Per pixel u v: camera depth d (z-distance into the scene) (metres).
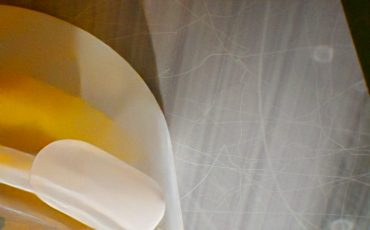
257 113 0.263
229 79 0.257
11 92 0.211
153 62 0.255
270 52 0.251
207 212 0.285
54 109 0.211
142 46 0.253
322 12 0.244
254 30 0.248
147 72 0.257
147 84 0.259
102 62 0.241
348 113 0.262
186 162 0.274
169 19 0.247
